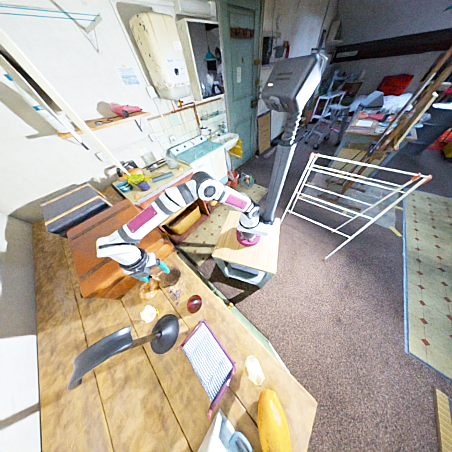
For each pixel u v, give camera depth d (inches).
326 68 160.45
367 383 32.83
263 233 24.58
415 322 39.17
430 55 133.84
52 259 28.26
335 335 38.95
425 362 34.10
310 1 83.04
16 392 14.77
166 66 36.69
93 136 8.18
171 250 25.97
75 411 14.60
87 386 15.74
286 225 66.61
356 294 45.04
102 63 33.67
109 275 18.75
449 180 76.99
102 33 31.69
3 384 14.57
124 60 36.22
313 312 42.93
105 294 19.16
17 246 28.55
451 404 29.80
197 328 16.94
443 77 33.18
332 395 32.15
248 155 112.40
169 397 14.64
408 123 46.98
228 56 58.46
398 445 27.39
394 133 44.04
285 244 59.76
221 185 14.12
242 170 106.00
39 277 25.75
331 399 31.79
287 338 39.47
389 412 29.95
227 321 18.58
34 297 23.38
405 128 47.39
